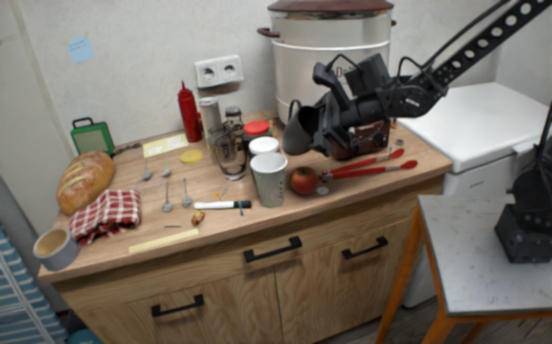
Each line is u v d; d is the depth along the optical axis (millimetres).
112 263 631
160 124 1088
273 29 806
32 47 798
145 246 651
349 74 538
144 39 917
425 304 1358
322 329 1135
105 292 696
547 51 1236
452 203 633
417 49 1249
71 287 655
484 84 1359
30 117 857
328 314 1080
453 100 1202
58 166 975
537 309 406
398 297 856
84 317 720
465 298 445
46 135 906
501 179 1001
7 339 1093
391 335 1256
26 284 1040
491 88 1313
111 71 933
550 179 397
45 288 1298
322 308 1040
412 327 1272
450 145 912
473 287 459
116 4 830
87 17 819
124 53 918
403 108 497
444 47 410
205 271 759
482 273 478
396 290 838
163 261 699
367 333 1281
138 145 1043
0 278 997
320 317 1073
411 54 1254
